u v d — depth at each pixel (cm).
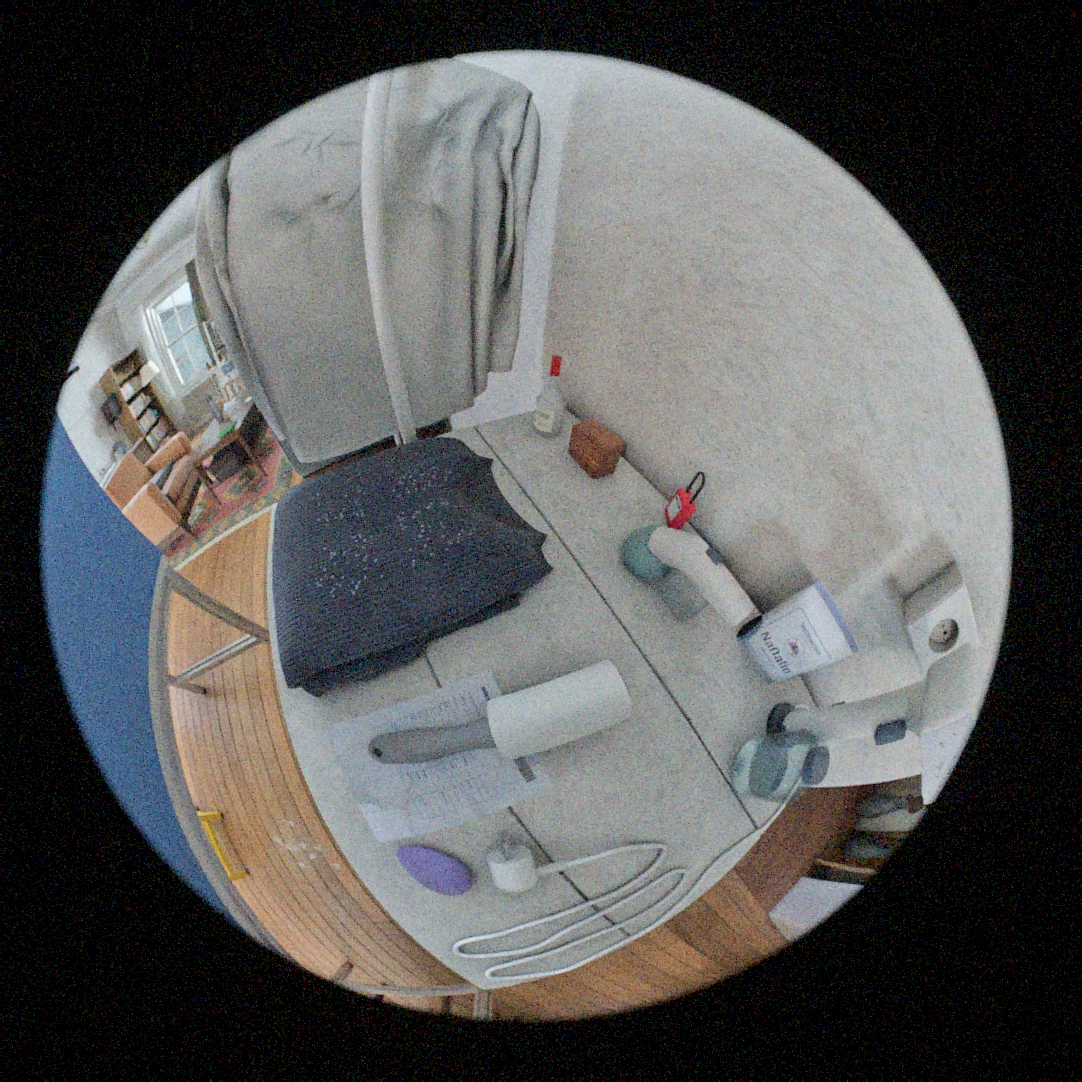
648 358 30.4
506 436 42.6
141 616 15.2
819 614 15.2
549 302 39.9
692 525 36.1
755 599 29.0
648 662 24.2
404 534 26.8
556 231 27.7
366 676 19.4
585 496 36.0
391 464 32.6
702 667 23.5
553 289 37.1
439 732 17.2
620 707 16.2
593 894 9.6
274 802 41.6
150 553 22.2
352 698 19.8
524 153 11.9
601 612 26.9
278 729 62.2
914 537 7.1
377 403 39.5
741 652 24.2
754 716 19.6
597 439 34.6
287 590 19.9
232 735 51.9
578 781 17.4
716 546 33.2
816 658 15.1
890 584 10.3
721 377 22.9
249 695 66.0
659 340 27.3
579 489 36.7
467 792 16.3
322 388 30.8
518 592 26.7
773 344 15.4
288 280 15.3
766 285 12.0
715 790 15.4
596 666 19.0
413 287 27.9
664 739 19.4
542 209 25.8
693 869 9.7
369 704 19.8
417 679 21.9
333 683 18.4
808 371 13.5
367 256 16.5
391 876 9.4
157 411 117.9
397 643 20.6
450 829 13.9
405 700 20.6
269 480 136.6
